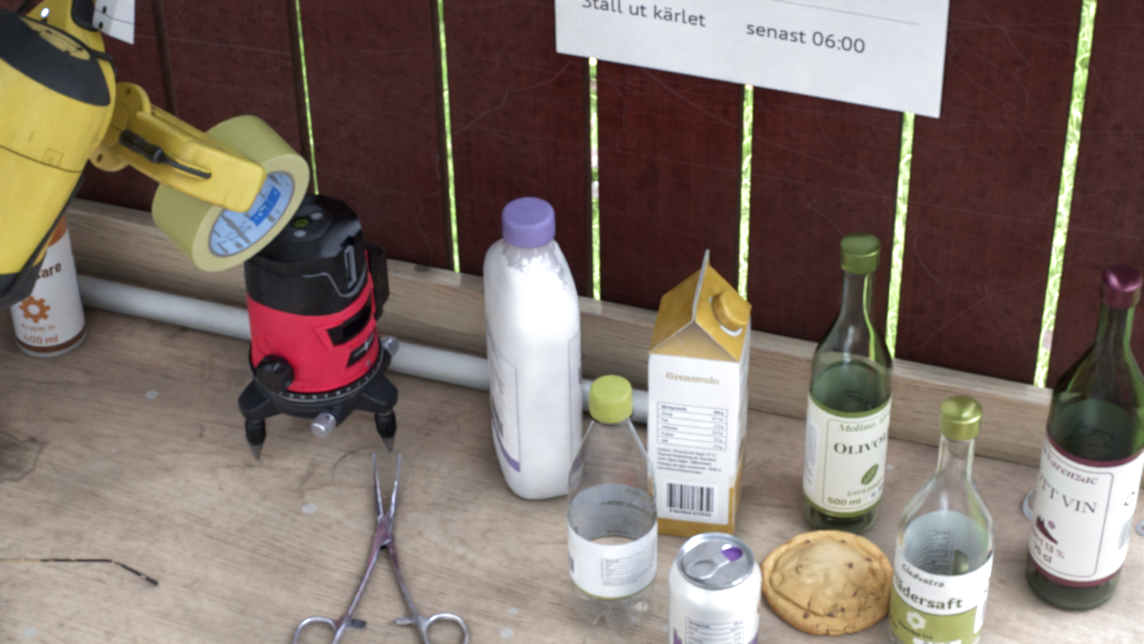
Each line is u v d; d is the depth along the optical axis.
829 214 1.845
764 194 1.854
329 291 1.814
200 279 2.089
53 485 1.914
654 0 1.771
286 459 1.934
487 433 1.954
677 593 1.671
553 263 1.782
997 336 1.865
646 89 1.829
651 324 1.949
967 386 1.880
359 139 1.956
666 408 1.771
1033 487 1.889
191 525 1.876
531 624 1.786
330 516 1.881
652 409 1.775
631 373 1.989
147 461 1.935
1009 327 1.855
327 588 1.819
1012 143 1.748
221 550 1.853
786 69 1.770
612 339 1.972
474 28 1.847
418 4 1.850
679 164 1.864
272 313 1.827
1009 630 1.768
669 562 1.834
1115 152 1.722
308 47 1.913
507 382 1.817
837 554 1.788
